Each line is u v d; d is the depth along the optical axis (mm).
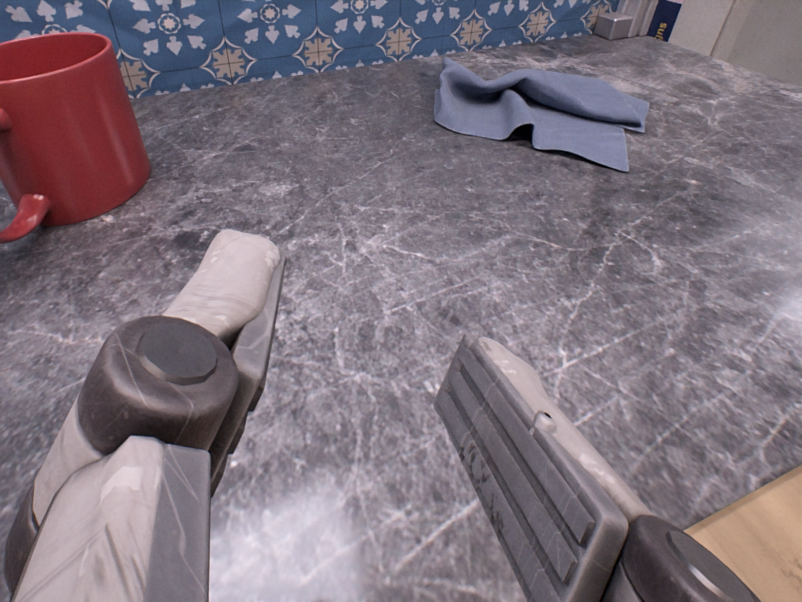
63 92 218
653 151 305
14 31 343
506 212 252
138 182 274
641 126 333
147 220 252
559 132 328
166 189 277
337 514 133
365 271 216
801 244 226
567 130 330
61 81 216
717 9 1155
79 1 347
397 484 139
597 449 147
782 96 376
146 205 264
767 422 153
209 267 56
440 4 452
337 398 163
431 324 189
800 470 127
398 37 455
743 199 258
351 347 180
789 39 1271
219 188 277
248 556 125
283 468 143
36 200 234
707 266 214
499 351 72
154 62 389
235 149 318
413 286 207
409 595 117
